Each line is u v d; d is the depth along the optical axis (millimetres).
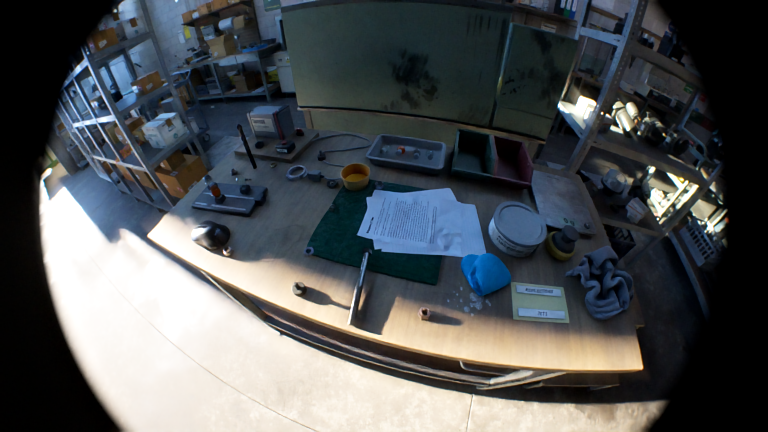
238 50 3317
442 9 628
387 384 951
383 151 657
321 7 705
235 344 1042
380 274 420
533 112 787
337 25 749
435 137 1008
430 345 330
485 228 490
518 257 432
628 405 673
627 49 471
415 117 943
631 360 256
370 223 497
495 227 444
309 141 722
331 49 826
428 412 852
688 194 1096
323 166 651
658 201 1552
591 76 2140
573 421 709
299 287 383
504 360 303
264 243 466
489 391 895
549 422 736
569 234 396
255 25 3128
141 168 1222
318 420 821
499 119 857
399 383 954
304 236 480
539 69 669
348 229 487
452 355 317
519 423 764
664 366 741
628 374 791
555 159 2269
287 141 675
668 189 1968
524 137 854
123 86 3157
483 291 372
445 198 549
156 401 730
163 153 1312
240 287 393
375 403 888
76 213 1741
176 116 1356
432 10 639
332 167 646
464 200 551
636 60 1942
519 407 818
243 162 684
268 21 3092
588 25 1896
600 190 1127
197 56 3519
